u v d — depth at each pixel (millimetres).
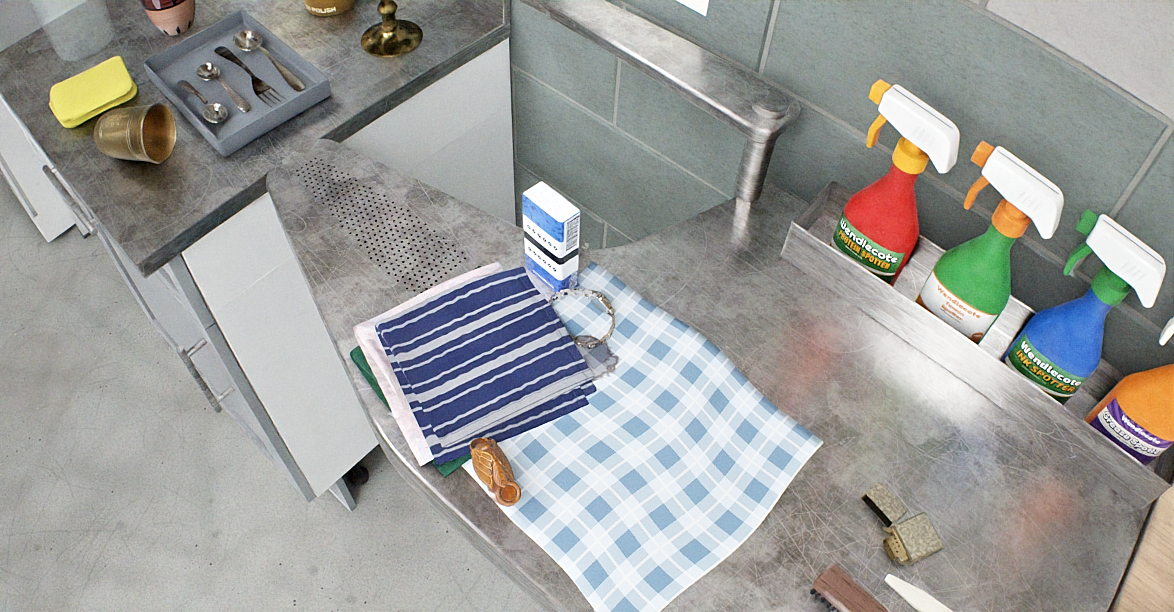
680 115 1035
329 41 1099
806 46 834
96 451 1664
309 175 915
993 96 715
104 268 1964
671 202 1160
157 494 1620
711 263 866
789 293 848
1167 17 548
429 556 1591
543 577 663
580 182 1284
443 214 888
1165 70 576
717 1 875
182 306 1045
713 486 718
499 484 669
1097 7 588
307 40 1100
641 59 866
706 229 894
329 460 1451
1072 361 704
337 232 867
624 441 740
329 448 1428
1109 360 791
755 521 699
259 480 1659
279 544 1581
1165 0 541
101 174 935
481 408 736
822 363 800
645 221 1231
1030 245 787
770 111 809
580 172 1267
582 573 666
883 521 703
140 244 871
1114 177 671
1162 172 631
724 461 732
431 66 1071
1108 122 644
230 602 1501
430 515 1642
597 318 817
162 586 1505
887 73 785
